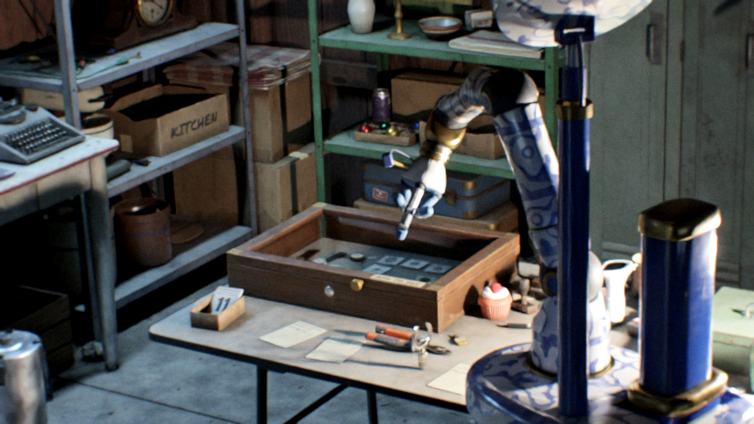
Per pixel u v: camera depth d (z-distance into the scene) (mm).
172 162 5727
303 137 6347
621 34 5157
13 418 3750
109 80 5387
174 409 5078
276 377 5272
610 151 5297
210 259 5995
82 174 5099
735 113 5039
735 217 5141
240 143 6197
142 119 6115
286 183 6178
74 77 5240
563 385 2816
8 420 3749
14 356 3708
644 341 2816
